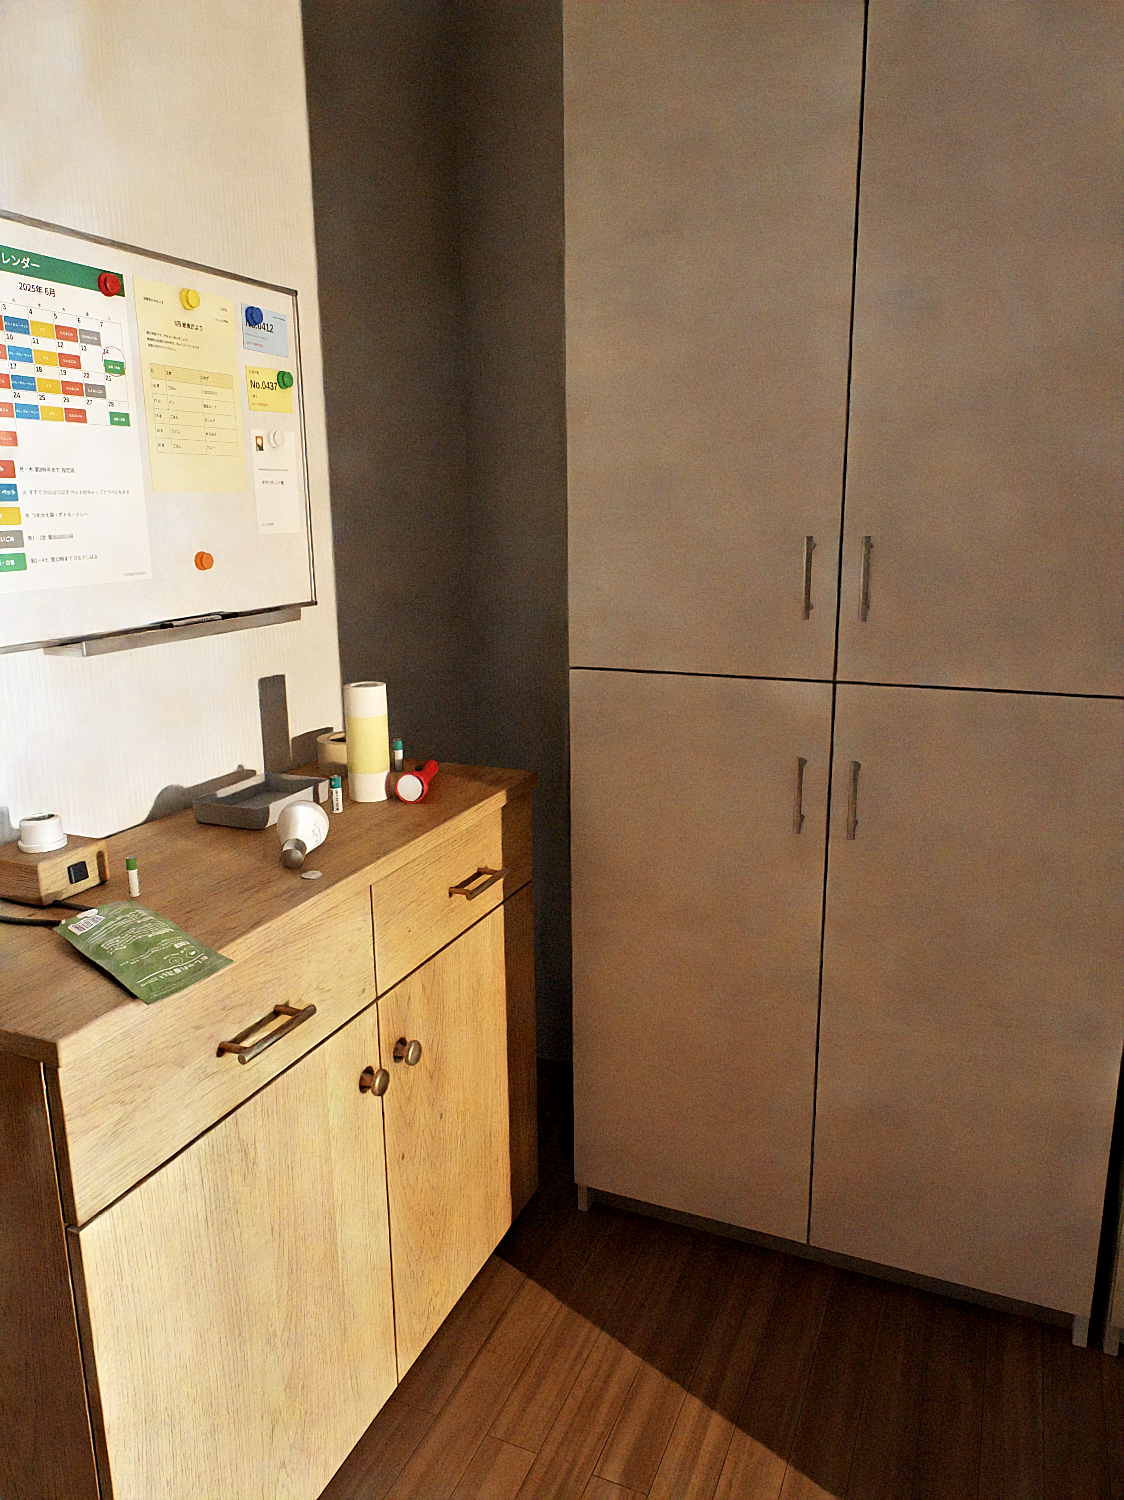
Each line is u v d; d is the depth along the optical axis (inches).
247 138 57.90
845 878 59.35
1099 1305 63.28
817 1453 53.83
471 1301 64.34
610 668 63.14
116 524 51.07
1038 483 51.35
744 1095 64.78
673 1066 66.35
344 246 66.59
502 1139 64.33
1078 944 55.10
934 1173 60.92
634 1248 68.71
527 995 66.08
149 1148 36.88
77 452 48.66
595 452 59.96
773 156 53.01
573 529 61.47
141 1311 37.16
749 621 58.46
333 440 67.13
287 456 62.35
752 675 59.04
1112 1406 56.37
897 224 51.43
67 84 47.20
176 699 56.34
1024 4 47.54
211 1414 41.12
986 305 50.64
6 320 44.80
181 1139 38.33
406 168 72.22
